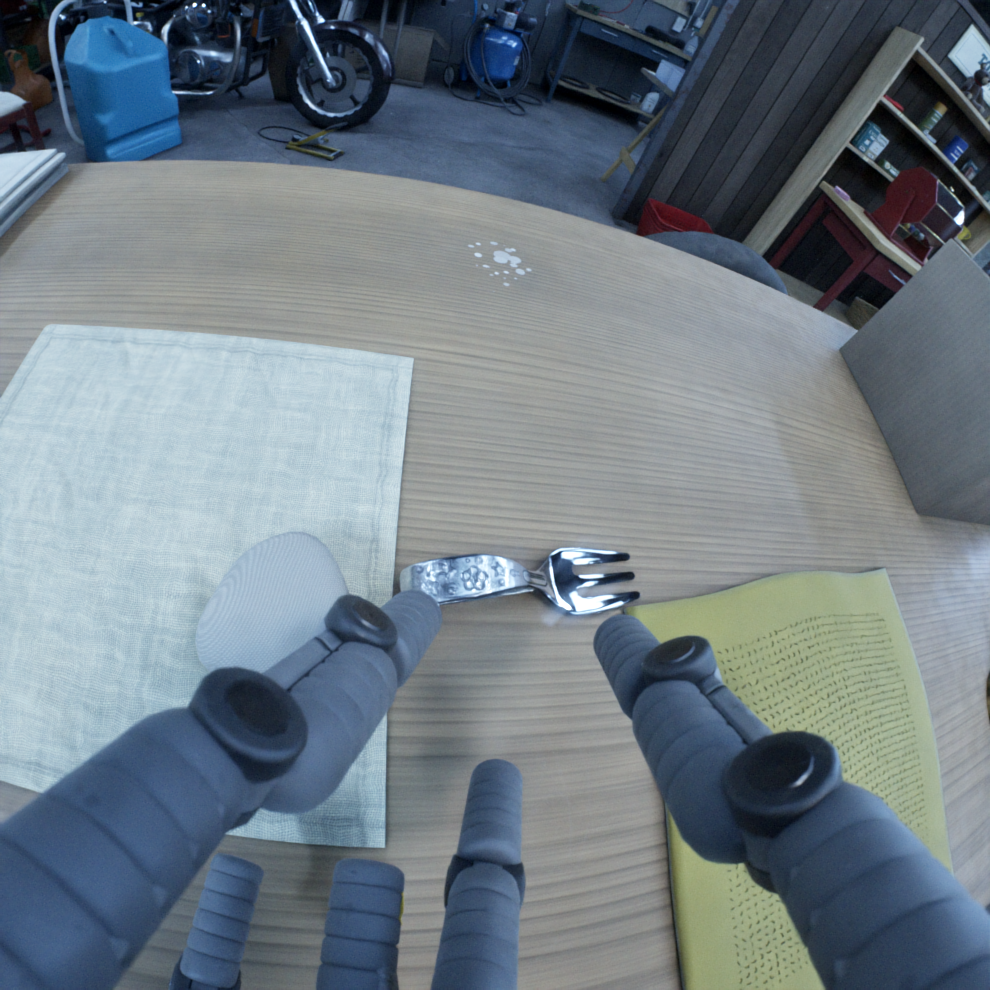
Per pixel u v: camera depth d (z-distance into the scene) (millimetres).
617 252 368
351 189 315
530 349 274
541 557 211
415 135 2259
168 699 138
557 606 195
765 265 740
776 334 389
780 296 441
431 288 278
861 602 251
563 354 280
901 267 1604
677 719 67
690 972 127
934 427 318
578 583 206
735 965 131
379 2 2760
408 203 322
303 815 134
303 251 267
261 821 129
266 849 125
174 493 174
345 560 184
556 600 195
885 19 1110
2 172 207
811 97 1543
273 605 143
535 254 329
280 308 239
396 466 211
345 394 222
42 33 1687
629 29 2656
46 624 132
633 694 89
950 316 295
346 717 61
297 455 199
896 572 285
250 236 262
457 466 221
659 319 333
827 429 339
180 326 215
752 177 2000
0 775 100
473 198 350
